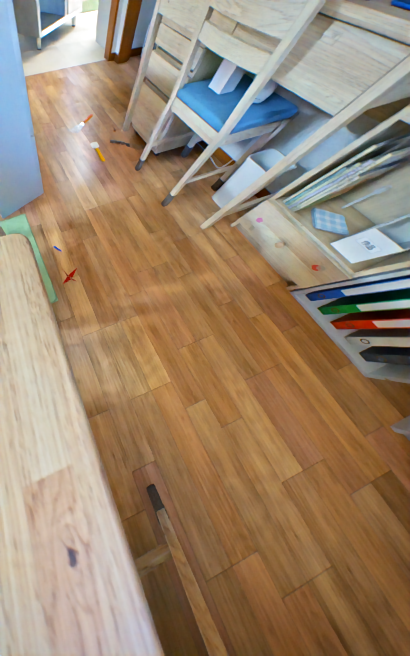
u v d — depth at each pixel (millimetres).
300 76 565
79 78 1809
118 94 1671
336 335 802
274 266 945
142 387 757
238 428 696
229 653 503
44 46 2134
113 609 112
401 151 573
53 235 1071
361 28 456
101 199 1172
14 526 126
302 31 483
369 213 780
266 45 610
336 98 518
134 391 752
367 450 661
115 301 904
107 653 105
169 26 887
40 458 140
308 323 840
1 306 189
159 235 1051
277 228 851
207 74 889
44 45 2146
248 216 947
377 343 716
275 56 531
